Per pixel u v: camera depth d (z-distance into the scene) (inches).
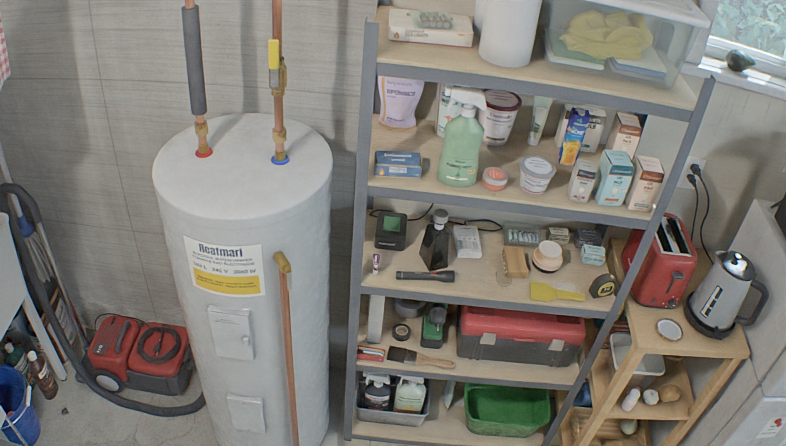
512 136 65.16
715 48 60.04
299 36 61.47
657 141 65.86
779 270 59.97
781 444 66.44
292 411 71.94
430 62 48.64
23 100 68.35
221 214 52.19
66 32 61.89
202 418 88.53
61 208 80.36
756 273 58.96
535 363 76.61
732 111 61.85
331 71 63.97
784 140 63.14
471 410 90.97
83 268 88.39
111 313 91.63
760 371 61.12
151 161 73.71
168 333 90.68
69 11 60.07
